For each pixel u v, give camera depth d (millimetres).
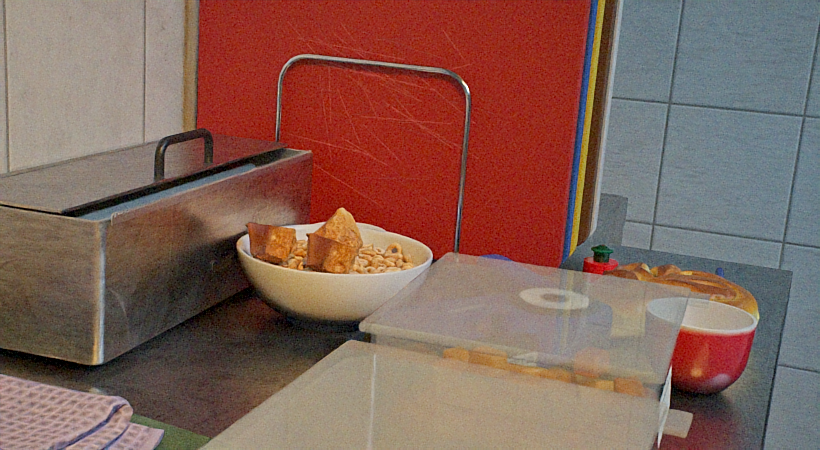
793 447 1884
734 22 1786
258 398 788
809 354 1846
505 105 1078
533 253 1097
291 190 1066
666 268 1024
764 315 1072
